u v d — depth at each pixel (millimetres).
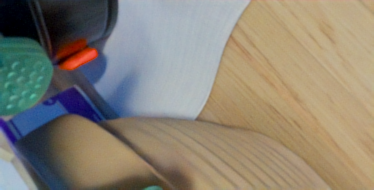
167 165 179
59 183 158
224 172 184
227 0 219
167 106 357
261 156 214
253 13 211
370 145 194
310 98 212
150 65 342
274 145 248
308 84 207
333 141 215
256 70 235
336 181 230
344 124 201
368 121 187
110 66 419
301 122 228
